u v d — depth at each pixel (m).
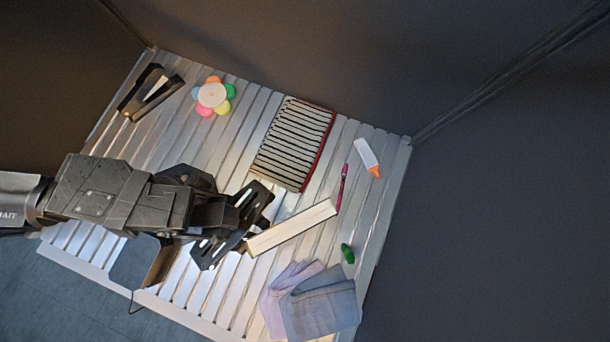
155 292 0.495
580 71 0.198
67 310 1.241
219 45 0.497
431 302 0.274
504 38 0.250
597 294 0.133
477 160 0.293
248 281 0.508
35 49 0.432
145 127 0.583
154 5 0.450
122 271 0.454
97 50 0.529
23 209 0.177
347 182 0.543
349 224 0.521
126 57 0.596
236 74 0.601
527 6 0.215
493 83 0.290
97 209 0.189
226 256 0.520
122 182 0.203
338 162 0.554
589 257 0.143
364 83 0.423
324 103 0.561
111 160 0.207
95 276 0.506
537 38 0.237
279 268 0.502
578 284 0.143
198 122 0.587
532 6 0.213
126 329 1.216
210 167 0.557
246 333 0.484
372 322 0.411
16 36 0.404
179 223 0.211
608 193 0.146
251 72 0.557
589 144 0.168
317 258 0.498
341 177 0.544
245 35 0.427
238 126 0.580
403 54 0.325
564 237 0.161
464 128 0.356
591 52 0.195
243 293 0.502
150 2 0.445
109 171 0.203
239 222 0.315
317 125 0.563
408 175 0.523
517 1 0.214
